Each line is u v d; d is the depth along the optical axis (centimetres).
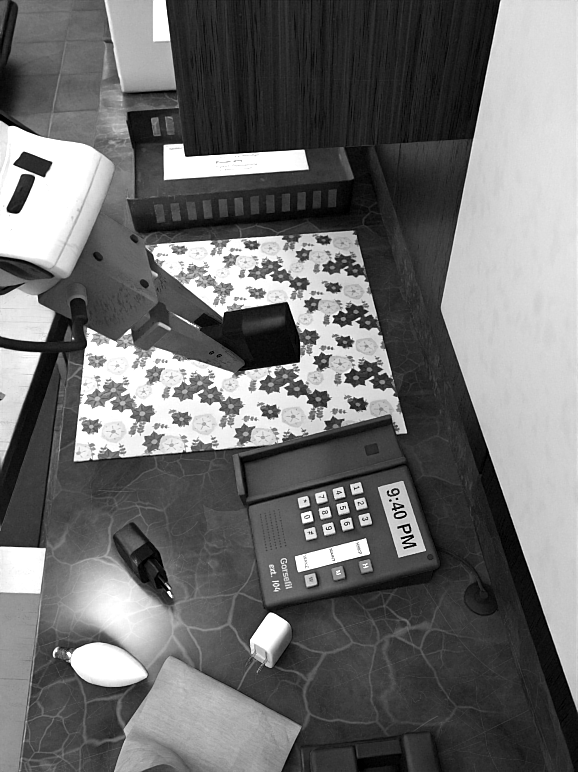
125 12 134.7
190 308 53.9
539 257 38.0
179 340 49.6
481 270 46.9
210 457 90.5
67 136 304.9
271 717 69.4
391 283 110.4
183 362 100.3
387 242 116.5
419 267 97.7
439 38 55.0
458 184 78.7
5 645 142.8
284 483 85.5
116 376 98.7
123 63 141.3
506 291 42.9
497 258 43.9
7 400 94.6
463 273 50.6
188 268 112.6
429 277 93.2
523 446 42.2
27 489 194.8
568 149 33.9
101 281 44.2
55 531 84.1
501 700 71.9
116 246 46.7
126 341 102.9
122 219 120.9
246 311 53.7
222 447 91.1
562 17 33.5
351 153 132.6
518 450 43.1
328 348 101.7
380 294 108.9
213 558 81.8
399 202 106.1
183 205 115.5
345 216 120.9
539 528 40.9
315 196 123.8
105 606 78.3
